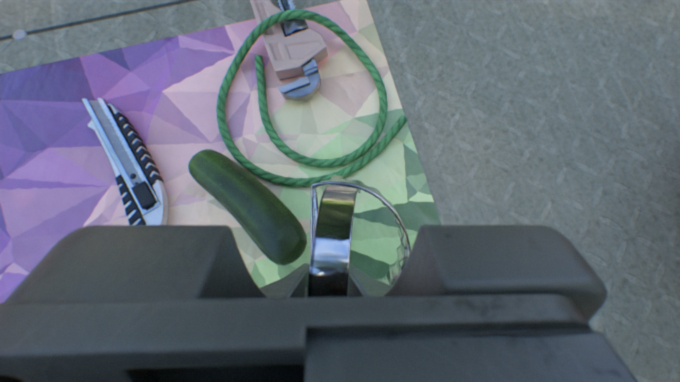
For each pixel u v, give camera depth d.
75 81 0.373
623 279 0.351
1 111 0.363
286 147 0.356
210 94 0.376
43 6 0.392
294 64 0.362
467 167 0.370
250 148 0.364
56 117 0.364
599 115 0.389
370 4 0.408
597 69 0.401
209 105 0.373
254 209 0.304
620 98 0.394
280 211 0.305
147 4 0.397
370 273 0.343
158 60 0.382
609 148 0.381
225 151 0.363
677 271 0.355
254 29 0.364
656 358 0.337
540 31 0.409
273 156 0.363
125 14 0.393
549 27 0.411
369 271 0.343
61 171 0.352
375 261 0.345
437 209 0.359
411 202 0.359
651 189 0.373
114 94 0.372
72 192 0.348
